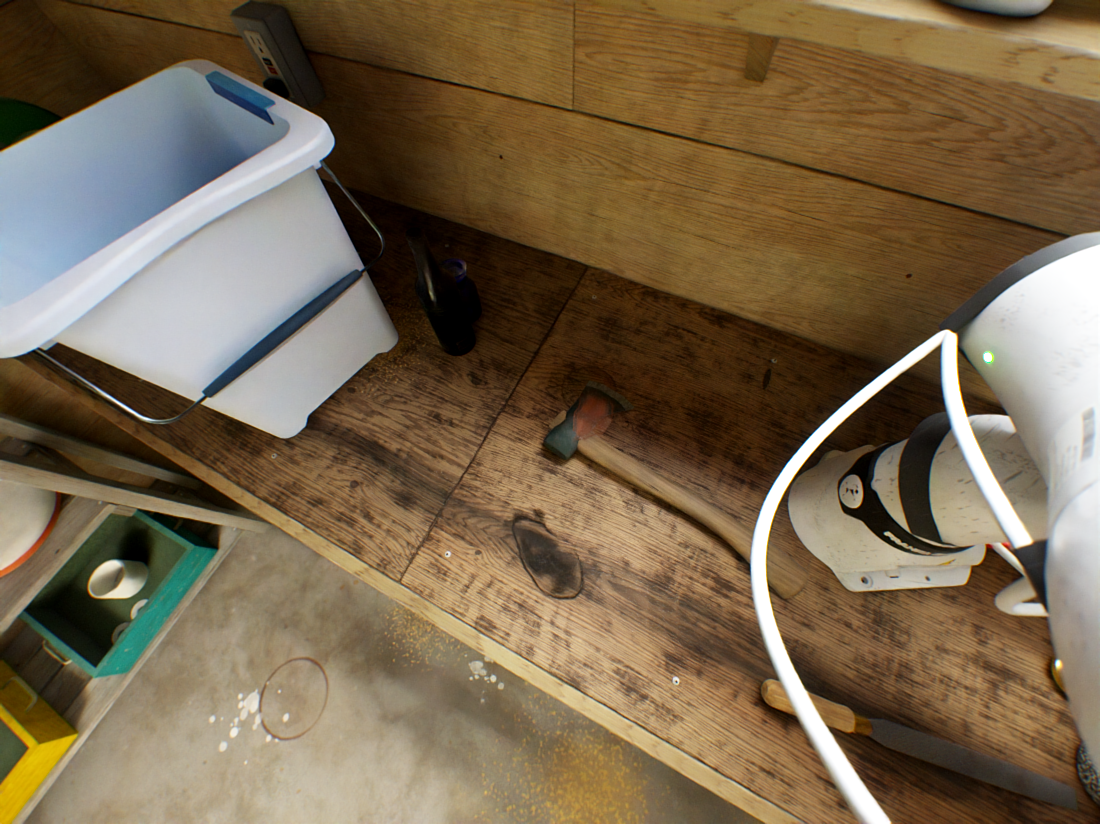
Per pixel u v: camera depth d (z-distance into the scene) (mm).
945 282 475
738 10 272
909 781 399
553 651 463
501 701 1182
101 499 907
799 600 476
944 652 446
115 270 295
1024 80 238
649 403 598
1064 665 110
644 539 514
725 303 659
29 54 821
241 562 1385
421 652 1246
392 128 667
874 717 423
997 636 451
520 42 466
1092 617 103
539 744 1134
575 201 624
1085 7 241
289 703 1198
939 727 417
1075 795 385
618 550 509
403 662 1236
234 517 1271
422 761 1126
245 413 499
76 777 1132
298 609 1313
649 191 554
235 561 1387
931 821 385
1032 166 356
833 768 130
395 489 555
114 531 1309
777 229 516
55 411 1093
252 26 548
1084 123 319
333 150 781
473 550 516
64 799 1110
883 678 438
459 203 747
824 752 135
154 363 376
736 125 439
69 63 875
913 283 493
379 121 666
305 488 561
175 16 668
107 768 1140
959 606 466
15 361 985
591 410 568
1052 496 164
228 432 604
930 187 404
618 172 551
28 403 1036
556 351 645
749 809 395
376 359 652
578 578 496
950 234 431
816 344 632
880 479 387
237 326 422
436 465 568
